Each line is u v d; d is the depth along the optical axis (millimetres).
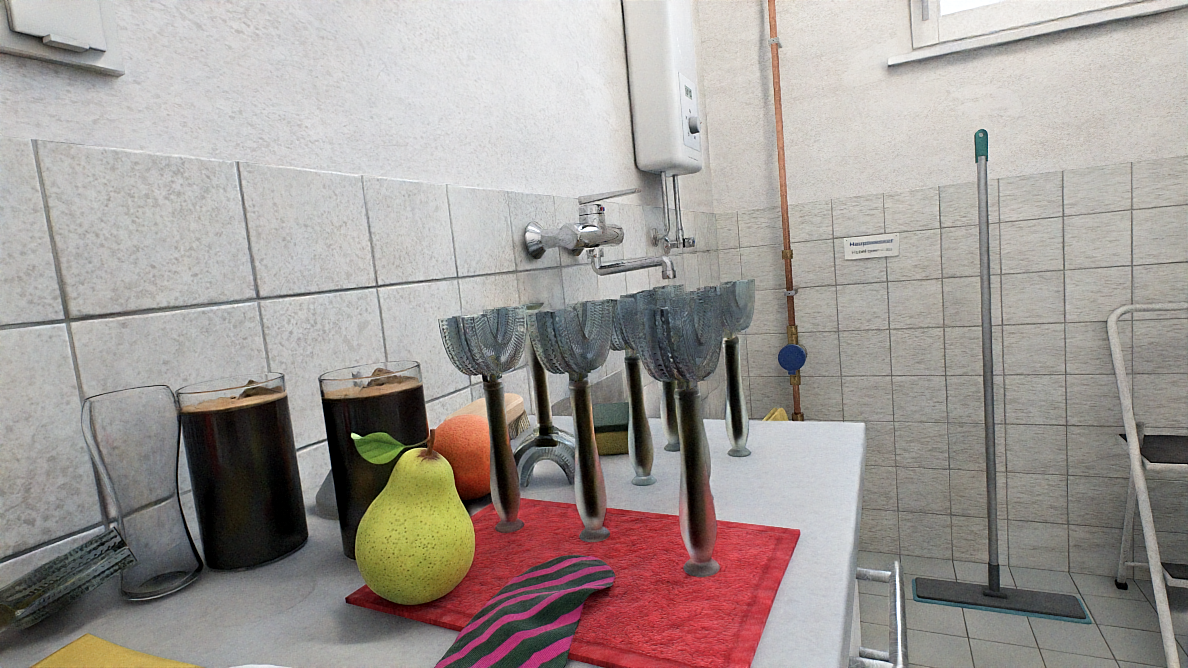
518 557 419
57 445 442
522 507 506
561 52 1187
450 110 872
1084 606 1717
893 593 505
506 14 1016
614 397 1300
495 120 974
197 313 535
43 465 434
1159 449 1587
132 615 400
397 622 361
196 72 550
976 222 1862
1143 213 1695
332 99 685
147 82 512
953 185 1873
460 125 892
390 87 767
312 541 489
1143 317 1726
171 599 416
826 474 523
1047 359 1834
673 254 1743
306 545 482
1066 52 1722
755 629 315
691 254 1897
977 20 1888
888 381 2025
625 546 420
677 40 1476
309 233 642
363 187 714
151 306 501
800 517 446
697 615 332
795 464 553
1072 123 1738
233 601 405
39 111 446
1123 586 1771
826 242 2047
